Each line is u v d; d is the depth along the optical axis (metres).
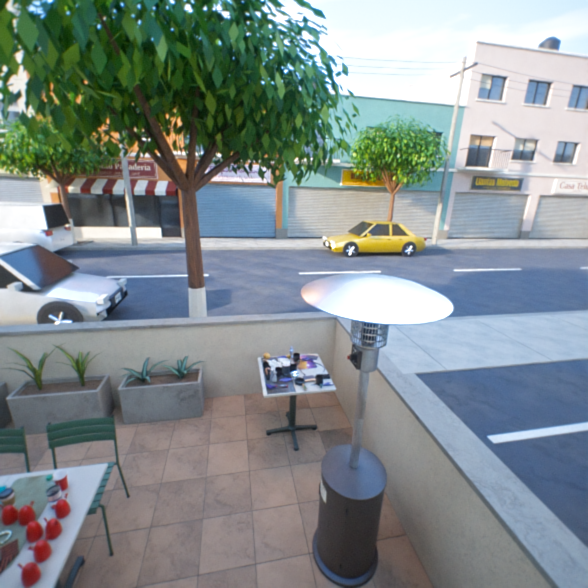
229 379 4.018
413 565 2.288
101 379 3.634
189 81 3.167
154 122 3.509
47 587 1.479
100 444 3.262
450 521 1.971
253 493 2.790
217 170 4.588
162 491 2.782
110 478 2.889
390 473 2.734
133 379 3.420
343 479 2.032
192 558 2.288
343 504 1.971
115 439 2.484
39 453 3.131
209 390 4.011
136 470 2.978
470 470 1.827
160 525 2.504
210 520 2.552
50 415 3.334
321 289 1.669
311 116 4.082
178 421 3.615
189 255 4.668
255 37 3.018
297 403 3.985
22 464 3.003
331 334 4.101
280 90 3.307
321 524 2.189
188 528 2.487
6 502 1.796
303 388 3.023
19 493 1.916
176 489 2.804
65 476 1.925
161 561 2.264
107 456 3.122
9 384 3.506
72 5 2.985
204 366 3.895
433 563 2.160
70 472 2.069
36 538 1.660
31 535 1.644
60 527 1.700
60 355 3.515
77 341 3.504
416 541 2.361
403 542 2.437
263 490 2.821
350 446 2.315
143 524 2.506
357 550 2.074
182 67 3.192
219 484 2.864
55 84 2.762
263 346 3.965
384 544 2.419
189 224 4.539
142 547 2.347
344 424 3.651
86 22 2.094
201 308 4.935
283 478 2.944
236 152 4.688
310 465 3.092
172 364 3.805
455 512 1.923
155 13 3.488
